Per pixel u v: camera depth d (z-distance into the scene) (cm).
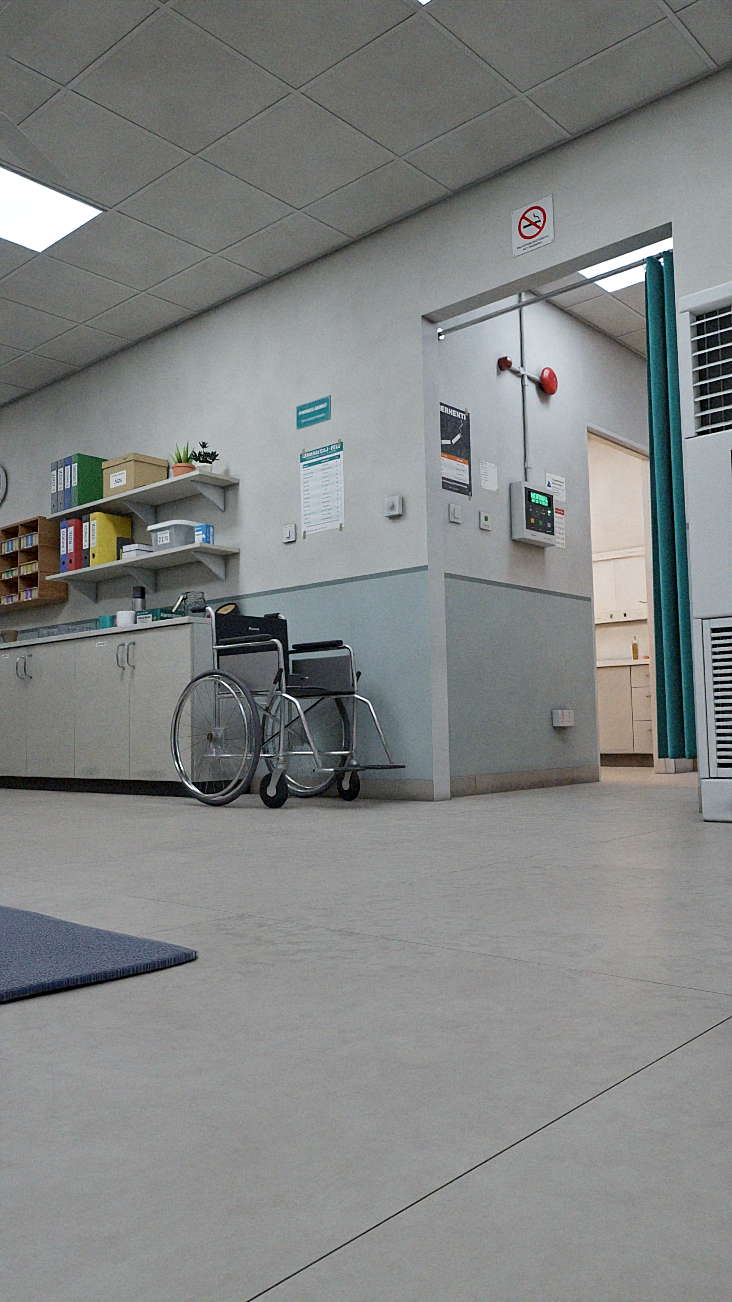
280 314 513.8
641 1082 88.3
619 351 614.4
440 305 442.4
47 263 496.8
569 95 372.8
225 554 531.5
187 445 538.4
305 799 461.4
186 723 488.8
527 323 534.3
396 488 455.0
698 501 325.4
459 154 409.7
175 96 368.6
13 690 603.6
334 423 483.8
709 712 319.9
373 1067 93.6
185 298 540.0
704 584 322.8
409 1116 81.6
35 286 521.9
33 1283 57.9
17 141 342.9
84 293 531.4
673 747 372.9
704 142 362.5
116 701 529.9
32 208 443.4
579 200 396.8
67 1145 77.2
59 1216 65.9
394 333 460.1
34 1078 92.5
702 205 361.9
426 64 353.7
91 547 575.2
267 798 411.9
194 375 560.3
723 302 324.7
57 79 357.7
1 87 361.5
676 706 376.7
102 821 366.1
